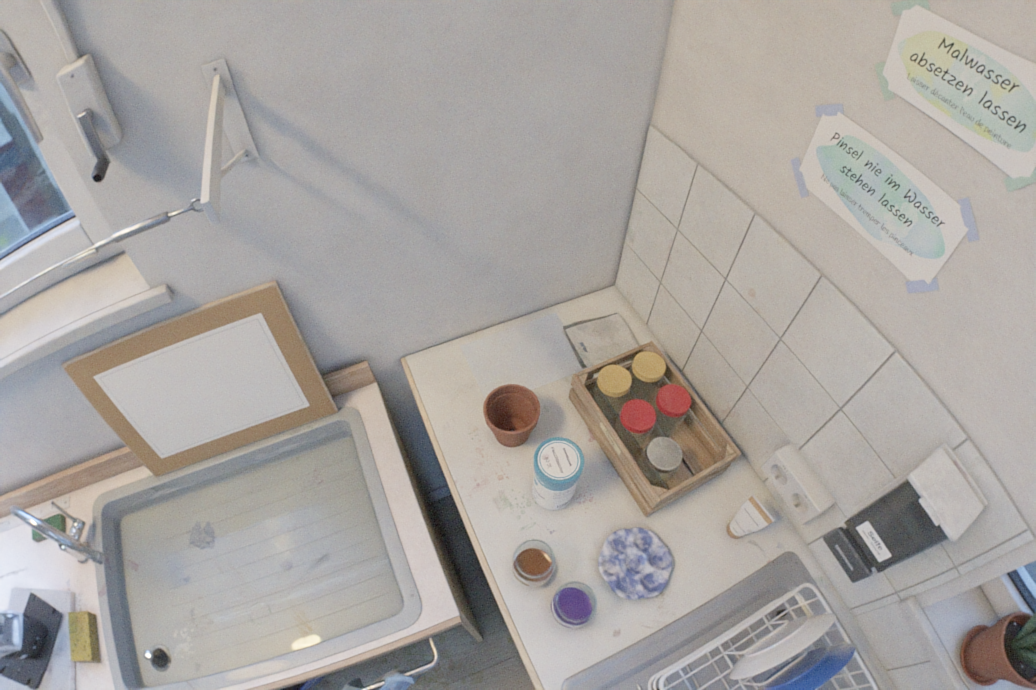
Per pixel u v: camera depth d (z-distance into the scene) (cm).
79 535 79.5
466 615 104.7
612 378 94.6
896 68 43.1
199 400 87.4
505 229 95.6
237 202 67.4
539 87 74.7
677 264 97.0
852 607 75.3
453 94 69.8
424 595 82.4
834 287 63.6
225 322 80.5
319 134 65.6
